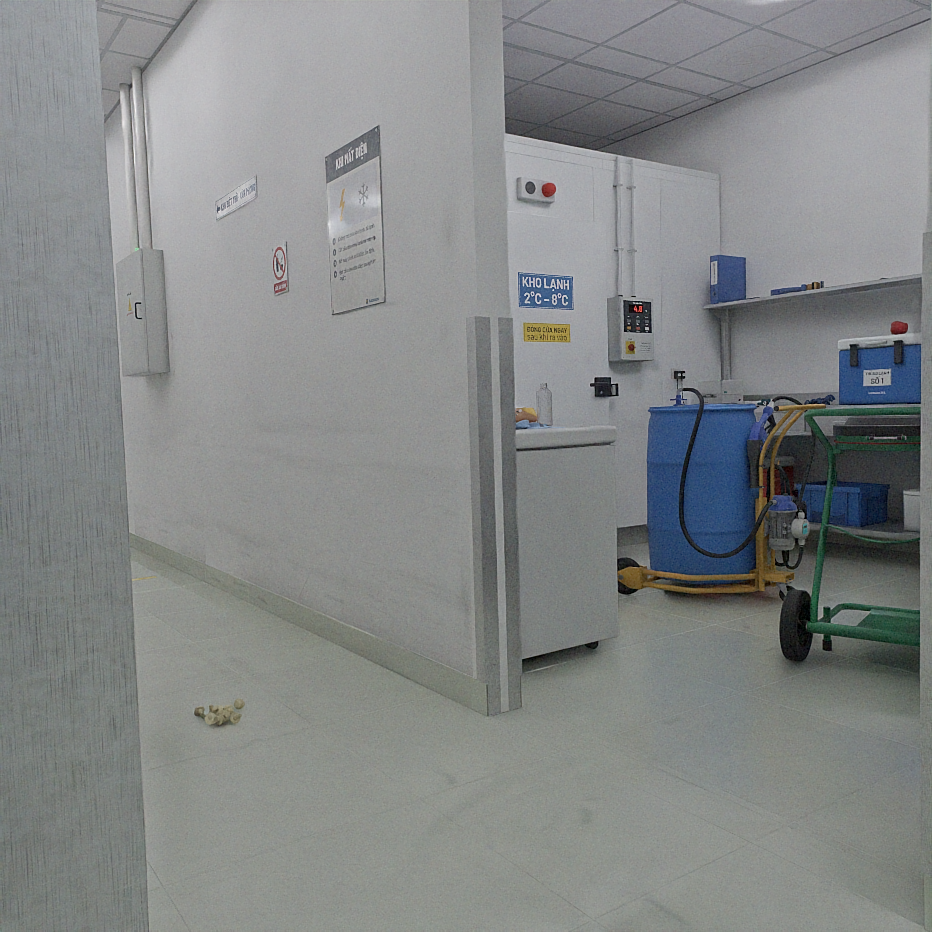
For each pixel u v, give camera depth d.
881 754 2.240
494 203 2.526
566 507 3.069
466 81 2.478
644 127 6.480
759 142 5.744
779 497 3.863
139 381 5.745
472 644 2.636
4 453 0.267
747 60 5.274
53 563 0.276
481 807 2.003
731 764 2.200
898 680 2.812
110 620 0.287
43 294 0.272
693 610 3.814
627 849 1.798
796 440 5.649
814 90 5.399
